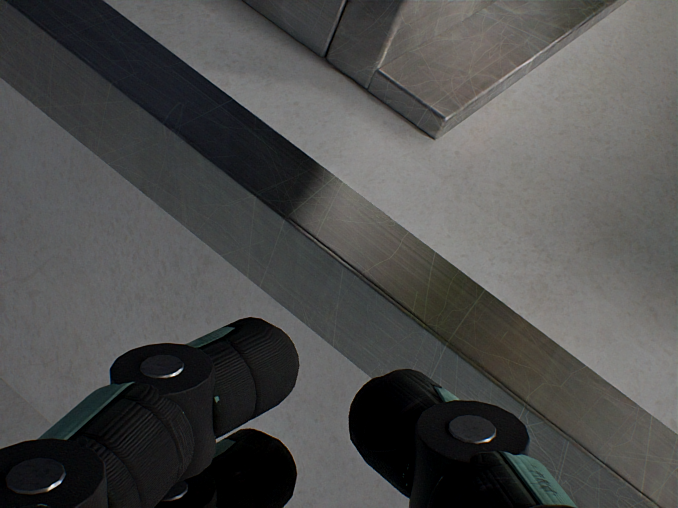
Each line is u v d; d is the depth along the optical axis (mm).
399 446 214
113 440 178
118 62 603
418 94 659
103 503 166
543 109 740
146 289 663
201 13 677
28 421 815
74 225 678
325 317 571
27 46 616
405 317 535
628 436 525
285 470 231
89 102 606
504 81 715
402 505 611
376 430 220
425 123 660
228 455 226
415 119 664
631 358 575
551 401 524
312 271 560
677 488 511
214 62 643
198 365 203
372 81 670
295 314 585
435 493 199
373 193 603
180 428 191
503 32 760
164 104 590
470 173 651
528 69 756
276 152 593
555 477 525
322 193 581
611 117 765
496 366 529
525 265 603
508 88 744
